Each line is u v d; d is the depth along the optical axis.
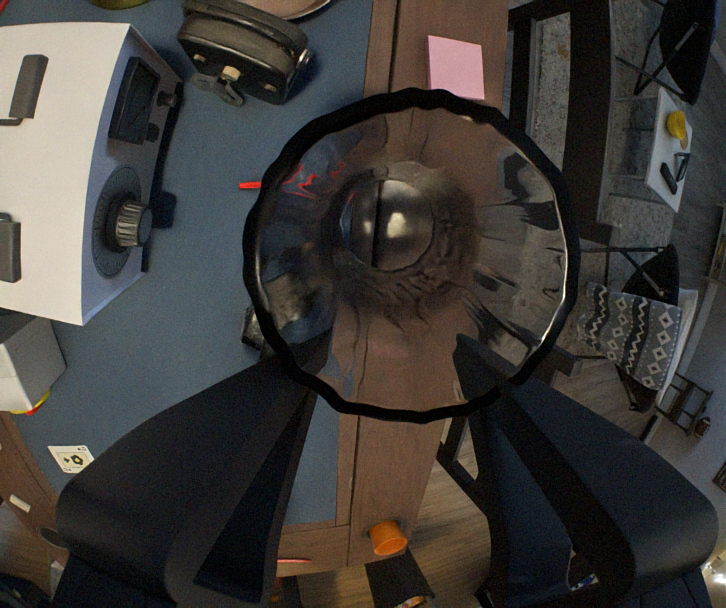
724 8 0.782
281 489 0.064
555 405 0.058
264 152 0.311
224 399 0.055
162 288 0.329
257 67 0.192
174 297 0.337
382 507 0.599
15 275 0.145
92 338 0.317
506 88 1.077
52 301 0.169
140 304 0.326
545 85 1.100
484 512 0.608
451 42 0.304
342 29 0.278
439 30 0.303
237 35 0.173
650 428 2.966
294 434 0.073
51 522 0.383
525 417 0.056
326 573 2.023
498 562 0.058
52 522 0.384
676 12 0.634
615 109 1.231
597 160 0.363
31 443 0.325
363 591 2.357
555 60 1.064
